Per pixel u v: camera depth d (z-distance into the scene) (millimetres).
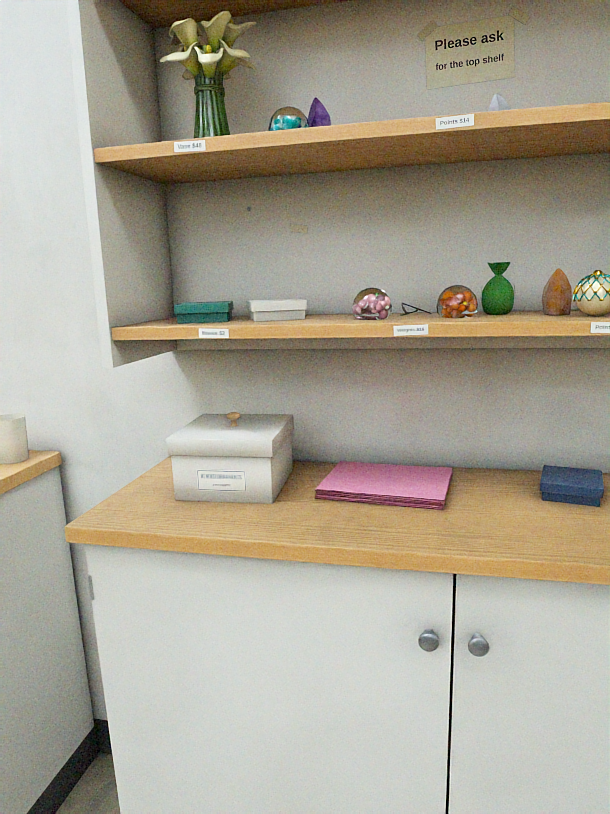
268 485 1001
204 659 957
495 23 983
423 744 898
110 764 1520
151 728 1015
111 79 979
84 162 936
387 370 1169
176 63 1119
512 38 982
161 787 1041
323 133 849
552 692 831
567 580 772
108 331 991
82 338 1309
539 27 970
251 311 1053
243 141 877
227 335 949
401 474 1076
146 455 1337
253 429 1052
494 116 794
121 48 1006
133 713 1017
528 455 1142
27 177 1256
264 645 924
